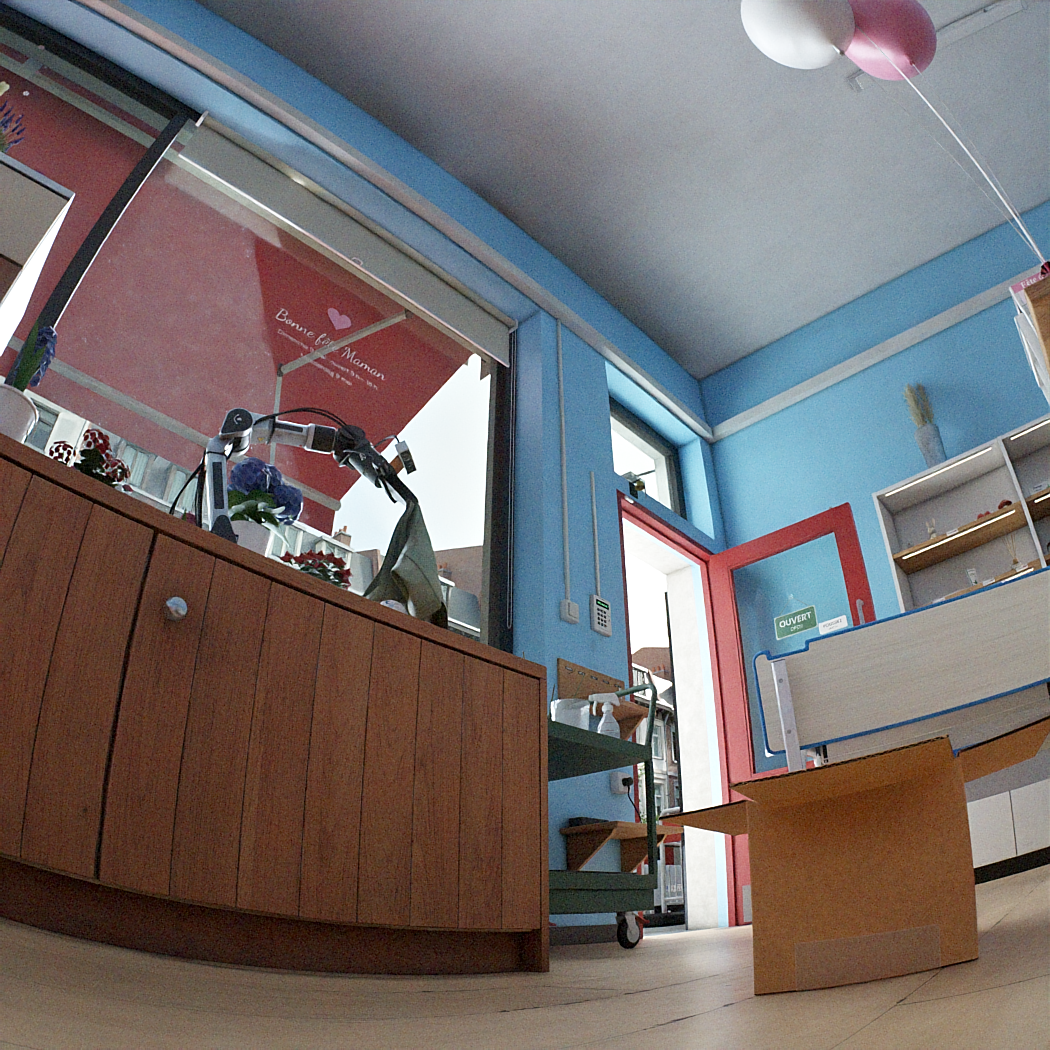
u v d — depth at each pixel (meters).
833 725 1.873
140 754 0.777
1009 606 1.683
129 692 0.798
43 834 0.633
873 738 2.582
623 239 4.174
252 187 2.750
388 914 0.941
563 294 4.166
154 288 3.422
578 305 4.254
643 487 3.827
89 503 0.844
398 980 0.861
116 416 3.752
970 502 3.424
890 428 3.969
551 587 3.054
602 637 3.189
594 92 3.316
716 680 3.964
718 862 3.516
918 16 1.242
